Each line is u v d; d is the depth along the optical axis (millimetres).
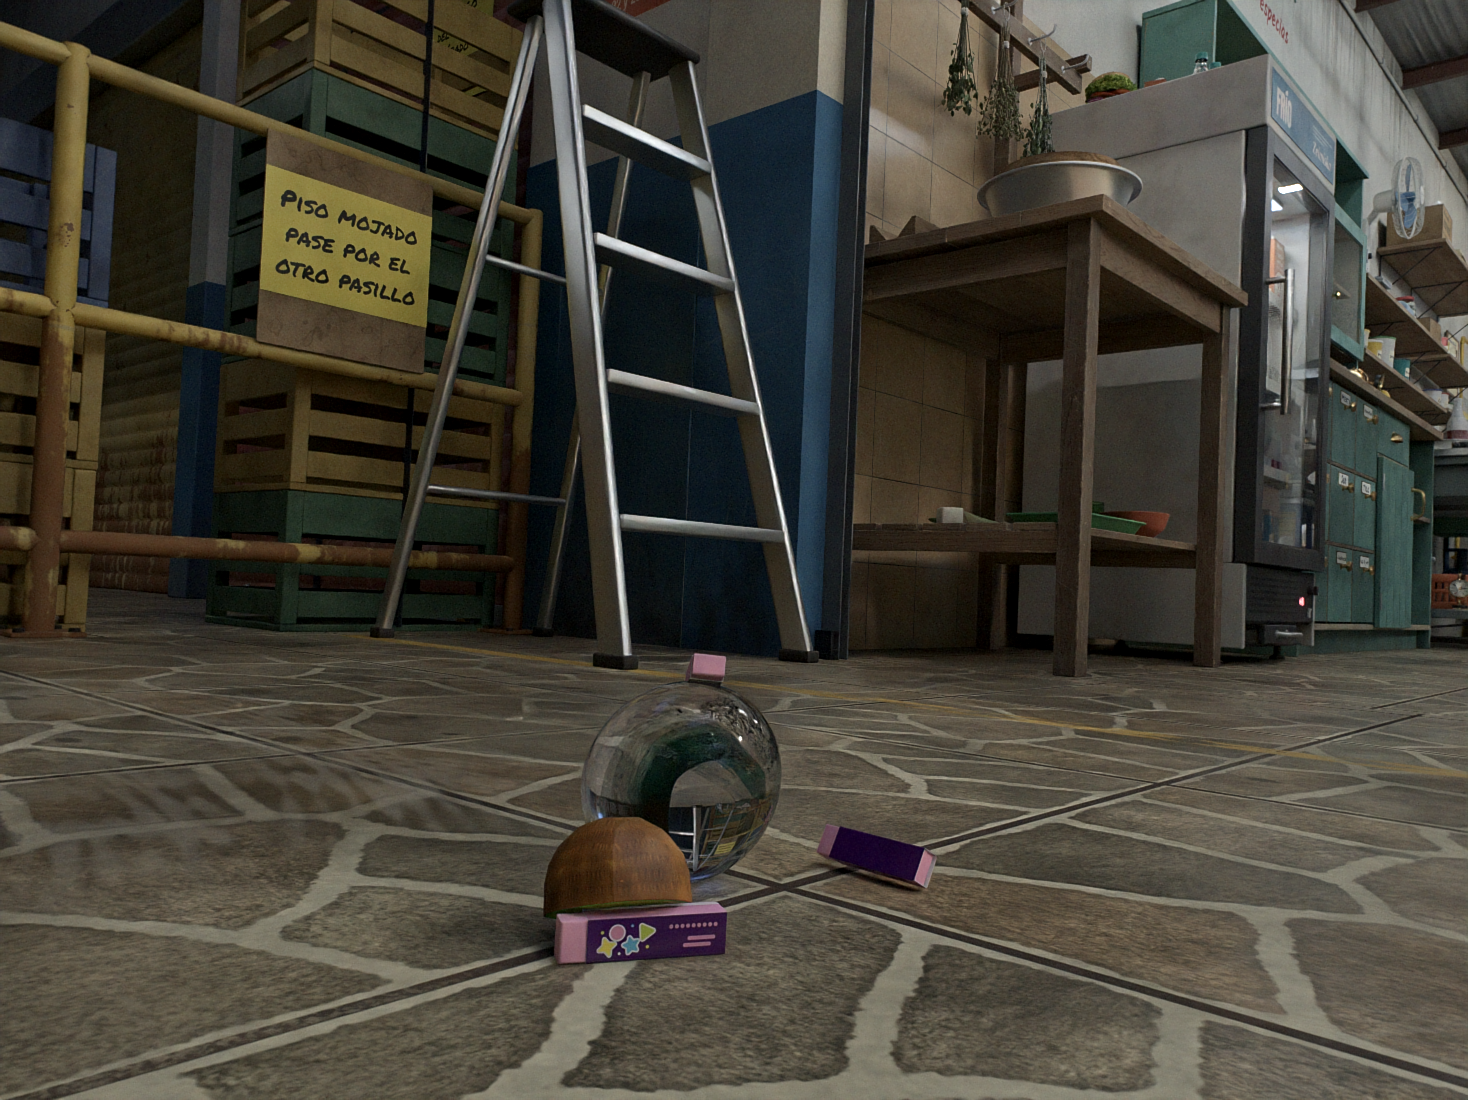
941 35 2744
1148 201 2791
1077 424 1958
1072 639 1941
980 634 2839
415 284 2352
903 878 500
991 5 2444
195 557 2040
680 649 2231
